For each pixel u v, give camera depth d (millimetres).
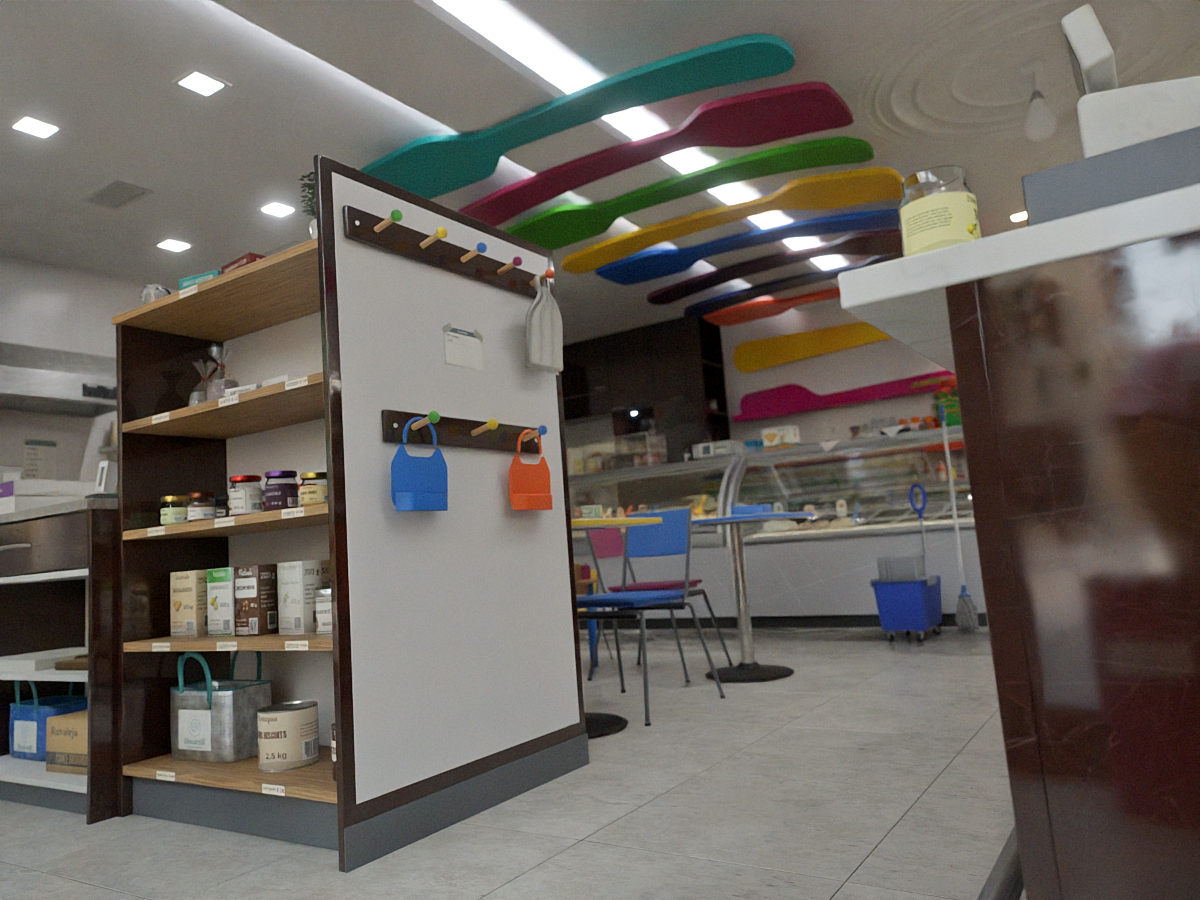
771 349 9518
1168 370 762
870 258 7662
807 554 5881
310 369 2631
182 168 5336
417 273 2259
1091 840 775
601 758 2667
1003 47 4843
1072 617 791
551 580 2571
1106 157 930
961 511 6349
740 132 4987
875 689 3483
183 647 2336
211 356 2845
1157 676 754
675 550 3670
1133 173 916
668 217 6465
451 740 2150
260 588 2334
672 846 1853
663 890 1625
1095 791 775
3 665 2842
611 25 4343
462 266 2389
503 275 2538
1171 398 760
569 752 2535
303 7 3782
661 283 8343
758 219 7111
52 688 3164
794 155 5304
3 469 4188
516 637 2405
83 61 4208
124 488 2559
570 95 4575
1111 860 766
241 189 5672
